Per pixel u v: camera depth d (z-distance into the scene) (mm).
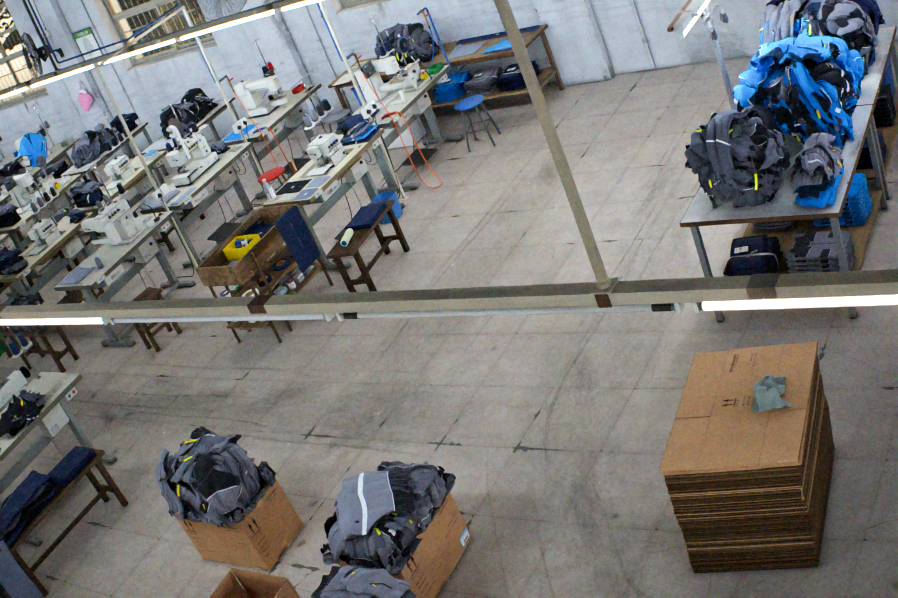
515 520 5910
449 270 8698
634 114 9944
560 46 10954
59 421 7840
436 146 10910
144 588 6576
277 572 6266
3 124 16672
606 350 6958
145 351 9584
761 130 6060
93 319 4483
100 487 7543
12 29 15438
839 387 5769
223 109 12802
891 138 7486
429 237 9347
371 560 5344
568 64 11035
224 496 6033
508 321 7711
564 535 5660
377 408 7391
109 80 14759
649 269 7584
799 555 4763
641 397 6410
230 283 8514
